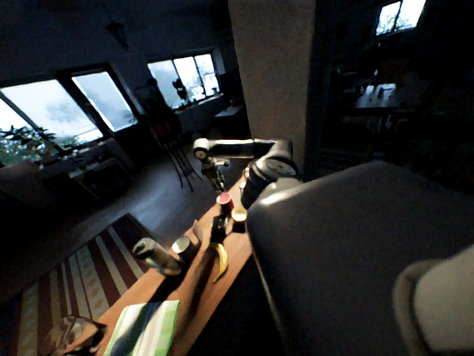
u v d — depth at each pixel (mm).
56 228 2734
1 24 1907
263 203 146
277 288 96
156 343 469
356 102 2408
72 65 2820
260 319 1163
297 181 218
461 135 1213
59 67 2728
